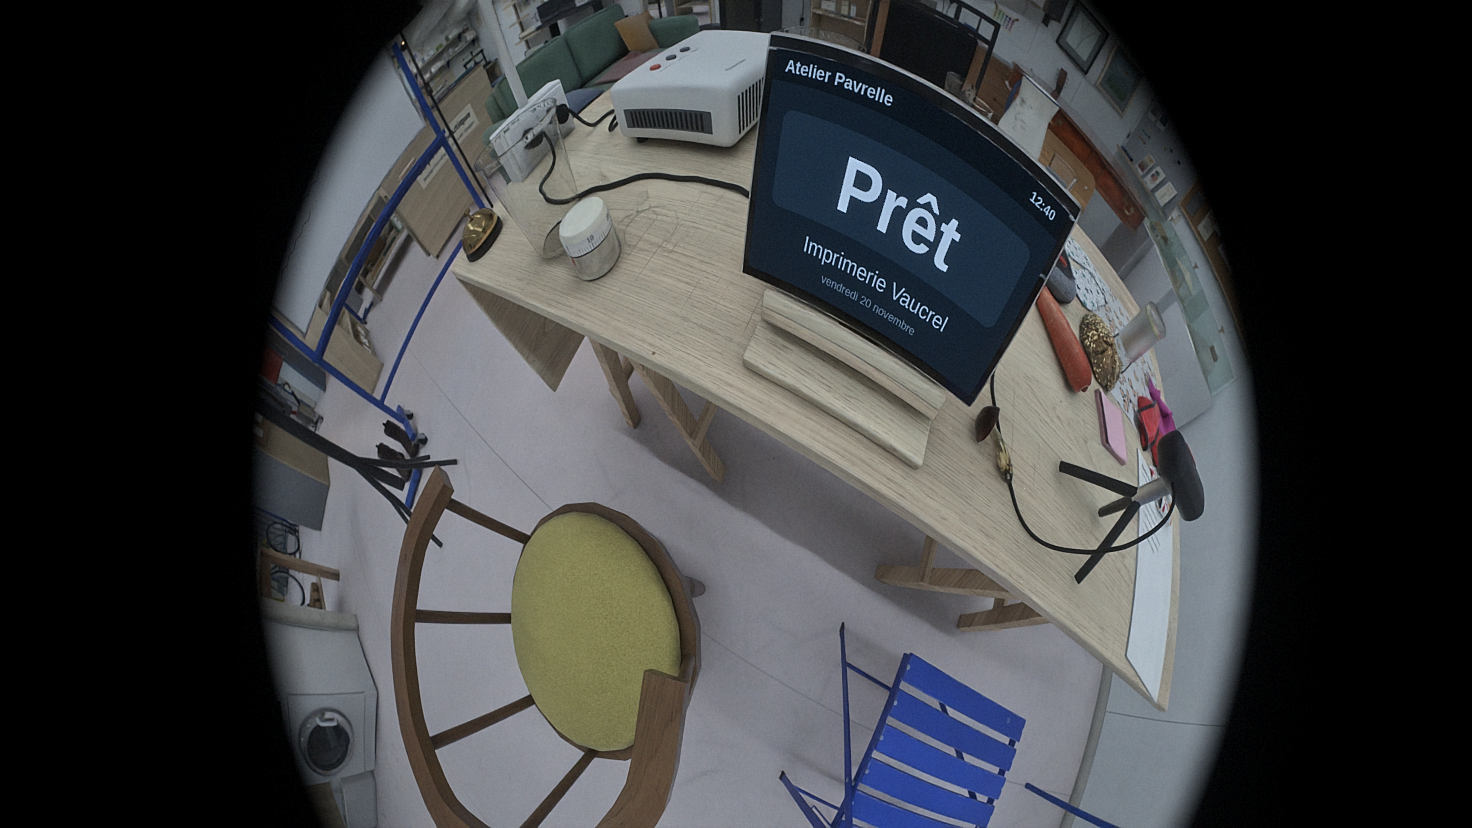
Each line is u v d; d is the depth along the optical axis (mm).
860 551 968
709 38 312
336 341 721
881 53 595
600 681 487
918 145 134
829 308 244
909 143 136
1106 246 883
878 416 247
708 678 893
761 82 293
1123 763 476
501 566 959
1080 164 419
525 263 317
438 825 171
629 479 1024
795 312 232
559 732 507
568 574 526
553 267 310
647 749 263
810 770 827
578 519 559
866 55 111
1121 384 280
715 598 944
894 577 848
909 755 444
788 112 155
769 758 838
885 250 192
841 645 838
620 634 505
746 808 801
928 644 899
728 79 254
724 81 253
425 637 878
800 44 119
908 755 444
